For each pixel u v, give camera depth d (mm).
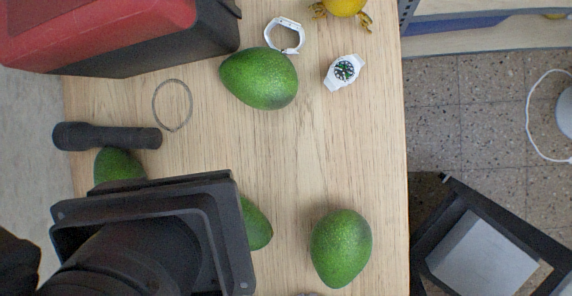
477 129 1113
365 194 366
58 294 90
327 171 374
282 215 391
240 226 162
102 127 409
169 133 415
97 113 439
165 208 143
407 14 603
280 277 400
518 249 828
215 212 154
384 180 360
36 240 398
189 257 147
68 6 222
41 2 228
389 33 343
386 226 365
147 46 290
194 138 408
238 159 397
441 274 883
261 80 308
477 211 938
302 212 385
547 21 935
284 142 382
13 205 369
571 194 1054
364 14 307
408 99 1157
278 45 372
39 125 415
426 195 1176
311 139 374
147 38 267
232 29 351
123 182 180
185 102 405
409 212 1196
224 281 151
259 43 376
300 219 387
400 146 353
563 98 1017
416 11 624
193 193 156
